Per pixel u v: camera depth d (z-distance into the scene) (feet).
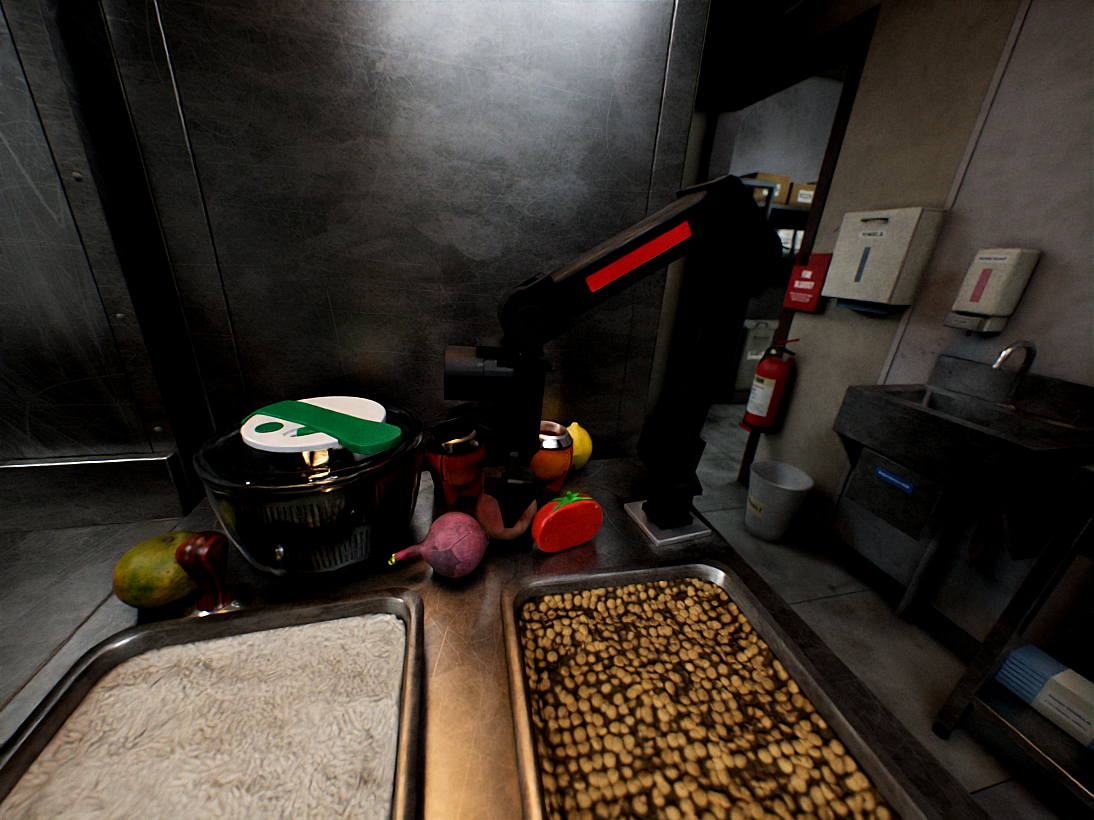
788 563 5.827
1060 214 3.700
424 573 1.540
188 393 1.937
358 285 1.932
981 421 4.032
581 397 2.443
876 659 4.460
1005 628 3.260
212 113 1.586
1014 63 3.965
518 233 2.015
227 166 1.656
